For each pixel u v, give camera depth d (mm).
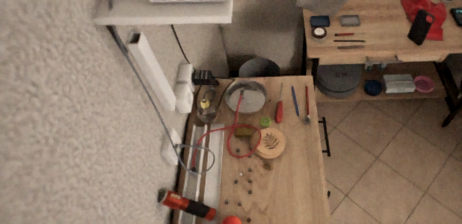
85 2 541
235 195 933
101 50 580
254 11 1732
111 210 595
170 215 905
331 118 1988
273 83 1185
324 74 1801
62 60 478
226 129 1064
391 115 2010
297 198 931
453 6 1484
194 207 844
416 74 1977
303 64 2003
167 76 920
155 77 767
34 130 425
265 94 1119
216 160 995
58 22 476
